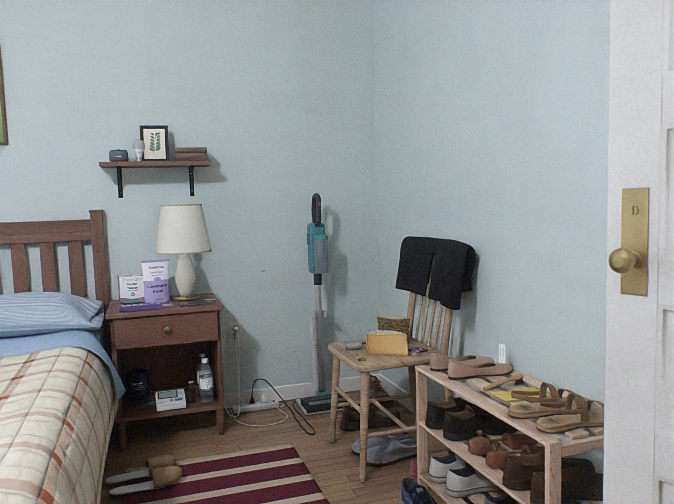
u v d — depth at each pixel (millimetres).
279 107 3102
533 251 2001
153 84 2902
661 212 1173
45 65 2751
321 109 3172
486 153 2237
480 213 2300
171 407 2696
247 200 3089
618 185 1239
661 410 1207
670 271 1166
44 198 2794
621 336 1259
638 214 1206
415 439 2531
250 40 3028
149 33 2878
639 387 1236
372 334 2393
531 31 1945
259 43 3043
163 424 2930
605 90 1655
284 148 3127
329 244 3247
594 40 1683
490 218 2237
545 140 1910
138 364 2969
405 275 2701
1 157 2726
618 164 1235
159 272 2801
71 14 2767
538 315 1996
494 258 2226
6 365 1891
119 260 2919
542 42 1896
